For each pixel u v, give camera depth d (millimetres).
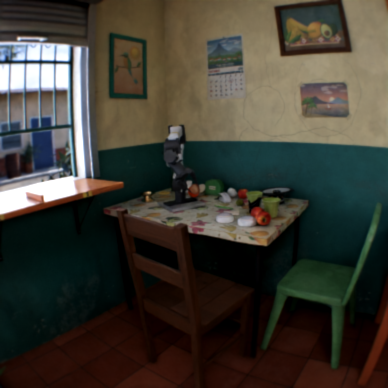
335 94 1543
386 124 1397
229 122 2001
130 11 1834
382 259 1539
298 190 1811
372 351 1009
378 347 990
